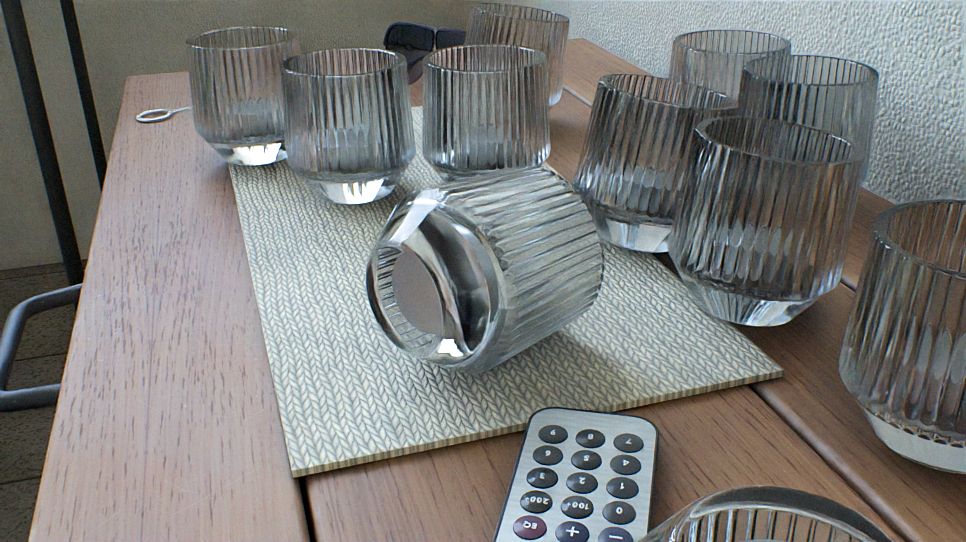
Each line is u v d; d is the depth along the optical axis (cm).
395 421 38.6
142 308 48.9
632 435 36.2
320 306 47.8
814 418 38.9
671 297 47.9
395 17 163.7
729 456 36.7
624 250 53.2
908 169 62.8
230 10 155.5
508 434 38.3
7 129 153.4
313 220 58.1
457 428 38.0
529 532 31.6
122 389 41.9
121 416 40.0
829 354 43.4
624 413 39.5
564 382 41.0
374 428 38.1
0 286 156.9
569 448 35.7
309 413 39.2
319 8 159.4
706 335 44.4
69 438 38.7
